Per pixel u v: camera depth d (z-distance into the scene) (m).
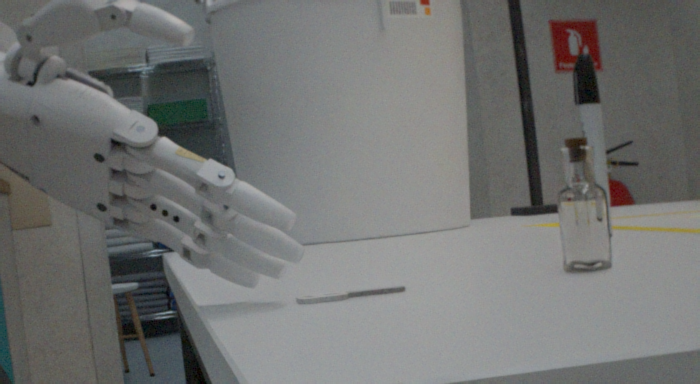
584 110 0.783
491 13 2.840
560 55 2.884
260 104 1.187
